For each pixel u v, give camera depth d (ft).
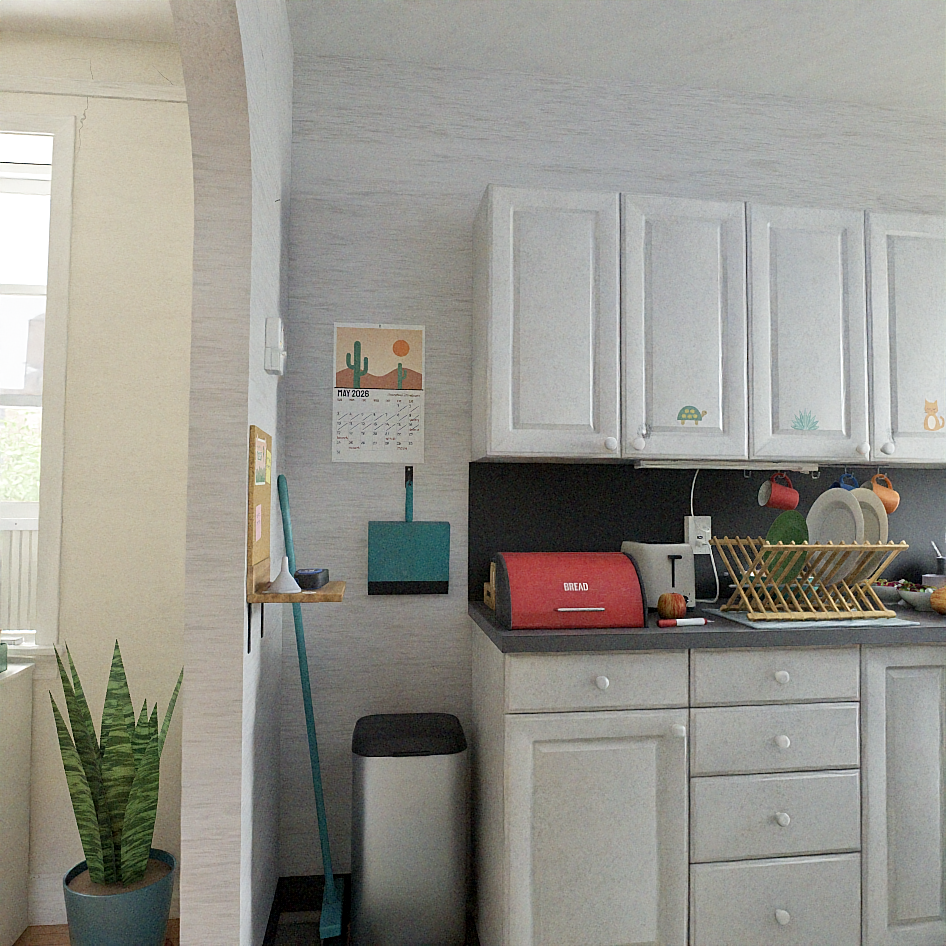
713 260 7.279
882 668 6.295
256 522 5.514
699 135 8.462
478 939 7.034
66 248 7.436
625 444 7.086
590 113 8.295
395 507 7.819
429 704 7.780
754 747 6.110
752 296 7.321
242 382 5.362
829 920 6.137
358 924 6.606
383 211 7.933
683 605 6.606
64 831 7.246
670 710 6.042
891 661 6.309
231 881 5.206
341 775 7.629
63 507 7.373
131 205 7.583
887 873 6.251
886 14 7.162
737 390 7.256
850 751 6.224
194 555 5.267
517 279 7.016
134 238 7.574
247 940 5.536
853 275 7.479
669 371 7.169
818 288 7.420
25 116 7.433
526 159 8.172
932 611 7.237
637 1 7.040
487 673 6.729
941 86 8.388
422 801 6.682
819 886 6.137
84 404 7.441
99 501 7.422
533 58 7.976
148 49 7.671
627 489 8.142
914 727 6.313
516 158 8.157
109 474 7.446
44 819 7.225
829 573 6.725
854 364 7.438
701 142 8.462
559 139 8.233
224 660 5.264
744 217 7.358
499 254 6.990
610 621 6.178
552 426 7.002
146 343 7.547
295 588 5.500
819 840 6.154
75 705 6.207
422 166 8.011
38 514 7.339
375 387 7.827
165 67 7.687
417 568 7.680
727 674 6.104
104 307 7.506
